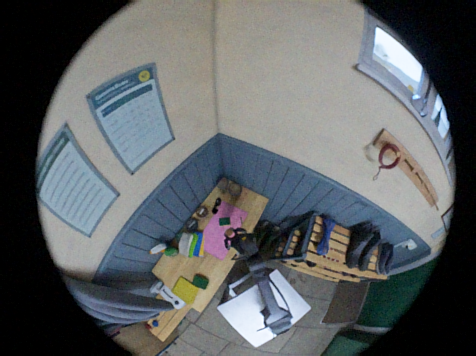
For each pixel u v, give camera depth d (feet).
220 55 1.211
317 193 2.185
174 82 1.047
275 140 1.916
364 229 1.747
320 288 3.327
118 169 0.888
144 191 1.339
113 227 0.917
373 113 0.816
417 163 0.550
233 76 1.420
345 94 0.909
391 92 0.459
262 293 0.965
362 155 1.240
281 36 0.754
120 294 0.603
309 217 2.629
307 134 1.558
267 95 1.441
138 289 1.338
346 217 2.148
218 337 1.941
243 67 1.261
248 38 0.903
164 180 1.605
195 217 2.727
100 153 0.626
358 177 1.478
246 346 1.667
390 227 1.449
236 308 1.568
